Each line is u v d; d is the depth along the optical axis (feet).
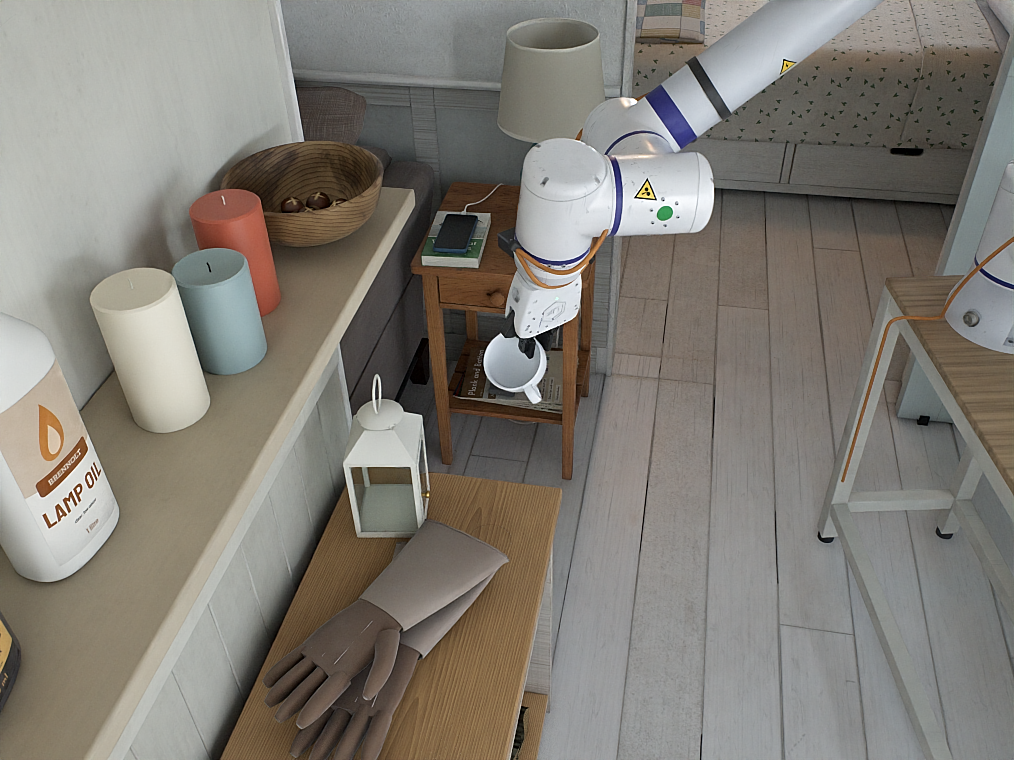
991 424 4.716
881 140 10.629
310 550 4.753
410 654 4.019
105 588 2.247
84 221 2.710
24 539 2.149
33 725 1.970
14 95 2.378
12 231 2.422
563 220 3.646
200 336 2.790
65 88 2.568
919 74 10.192
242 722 3.905
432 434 8.258
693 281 10.039
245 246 2.938
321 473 4.789
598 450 8.043
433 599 4.089
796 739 5.940
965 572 6.928
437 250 6.594
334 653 3.894
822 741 5.925
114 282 2.517
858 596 6.785
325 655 3.895
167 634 2.176
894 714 6.056
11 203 2.408
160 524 2.403
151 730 3.353
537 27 6.570
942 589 6.814
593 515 7.464
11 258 2.429
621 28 6.805
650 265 10.307
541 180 3.551
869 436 8.090
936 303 5.545
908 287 5.682
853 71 10.302
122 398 2.803
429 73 7.315
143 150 2.967
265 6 3.691
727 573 6.979
